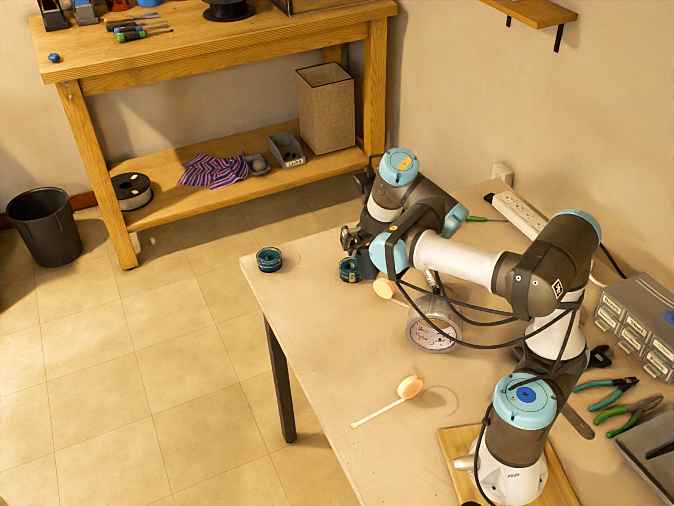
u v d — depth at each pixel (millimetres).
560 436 1090
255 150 2883
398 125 2766
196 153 2879
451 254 857
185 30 2219
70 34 2219
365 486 1030
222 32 2194
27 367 2217
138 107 2772
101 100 2686
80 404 2086
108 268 2612
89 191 2912
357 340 1274
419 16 2334
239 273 2561
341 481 1842
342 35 2392
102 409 2067
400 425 1117
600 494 1008
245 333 2304
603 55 1583
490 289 825
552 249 804
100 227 2831
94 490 1848
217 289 2491
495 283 814
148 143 2893
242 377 2148
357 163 2770
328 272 1436
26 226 2454
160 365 2202
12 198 2778
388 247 882
